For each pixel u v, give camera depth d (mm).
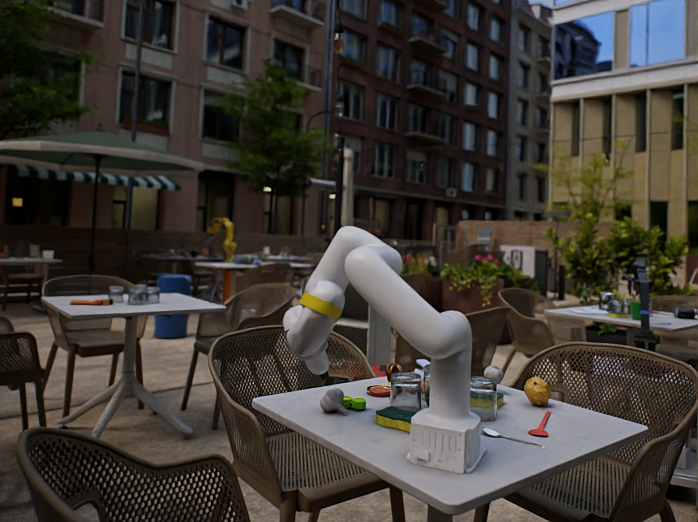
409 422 1233
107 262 9207
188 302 3312
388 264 1129
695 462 2737
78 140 7026
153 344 5676
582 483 1707
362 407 1373
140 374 3657
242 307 3986
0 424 3249
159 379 4364
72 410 3547
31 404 3631
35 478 768
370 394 1512
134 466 1182
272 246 11676
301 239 12253
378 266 1068
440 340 1007
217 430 3297
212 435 3213
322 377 1306
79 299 3244
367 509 2414
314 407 1389
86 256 8968
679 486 2782
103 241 9163
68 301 3139
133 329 3194
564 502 1571
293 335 1196
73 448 1107
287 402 1421
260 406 1394
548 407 1472
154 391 4036
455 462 1034
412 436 1070
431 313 1023
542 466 1078
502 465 1075
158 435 3178
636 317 3344
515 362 5532
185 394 3650
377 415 1285
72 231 8815
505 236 15629
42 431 1029
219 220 9036
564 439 1234
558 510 1553
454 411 1084
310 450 1915
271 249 11655
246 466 1711
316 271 1232
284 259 9988
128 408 3632
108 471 1147
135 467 1183
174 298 3477
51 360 3683
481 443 1188
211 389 4147
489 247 15652
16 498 2383
